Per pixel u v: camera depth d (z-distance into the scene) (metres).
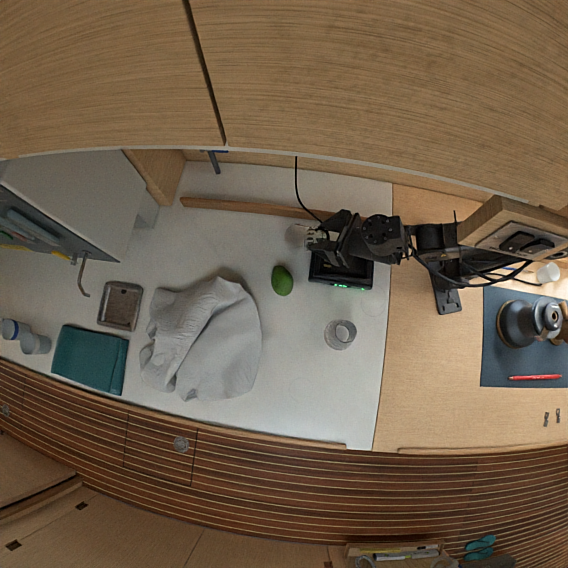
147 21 0.116
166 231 0.835
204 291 0.701
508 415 0.687
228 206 0.814
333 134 0.200
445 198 0.843
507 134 0.156
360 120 0.181
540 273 0.781
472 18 0.090
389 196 0.846
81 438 1.517
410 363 0.734
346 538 1.364
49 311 0.787
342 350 0.748
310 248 0.677
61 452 1.490
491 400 0.701
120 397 0.727
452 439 0.682
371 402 0.715
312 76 0.152
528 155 0.166
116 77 0.157
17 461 1.235
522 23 0.079
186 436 1.527
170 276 0.803
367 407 0.712
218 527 1.395
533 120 0.135
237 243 0.820
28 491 1.015
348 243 0.598
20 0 0.073
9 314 0.787
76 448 1.500
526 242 0.281
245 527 1.396
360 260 0.772
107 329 0.771
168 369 0.656
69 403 1.568
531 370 0.710
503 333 0.720
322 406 0.716
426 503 1.395
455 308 0.754
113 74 0.154
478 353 0.733
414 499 1.406
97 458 1.489
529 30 0.081
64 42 0.120
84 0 0.093
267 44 0.133
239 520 1.407
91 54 0.134
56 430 1.524
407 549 1.220
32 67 0.133
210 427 0.692
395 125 0.179
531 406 0.688
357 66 0.139
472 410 0.697
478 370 0.722
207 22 0.120
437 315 0.761
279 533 1.384
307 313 0.771
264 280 0.794
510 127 0.149
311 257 0.779
